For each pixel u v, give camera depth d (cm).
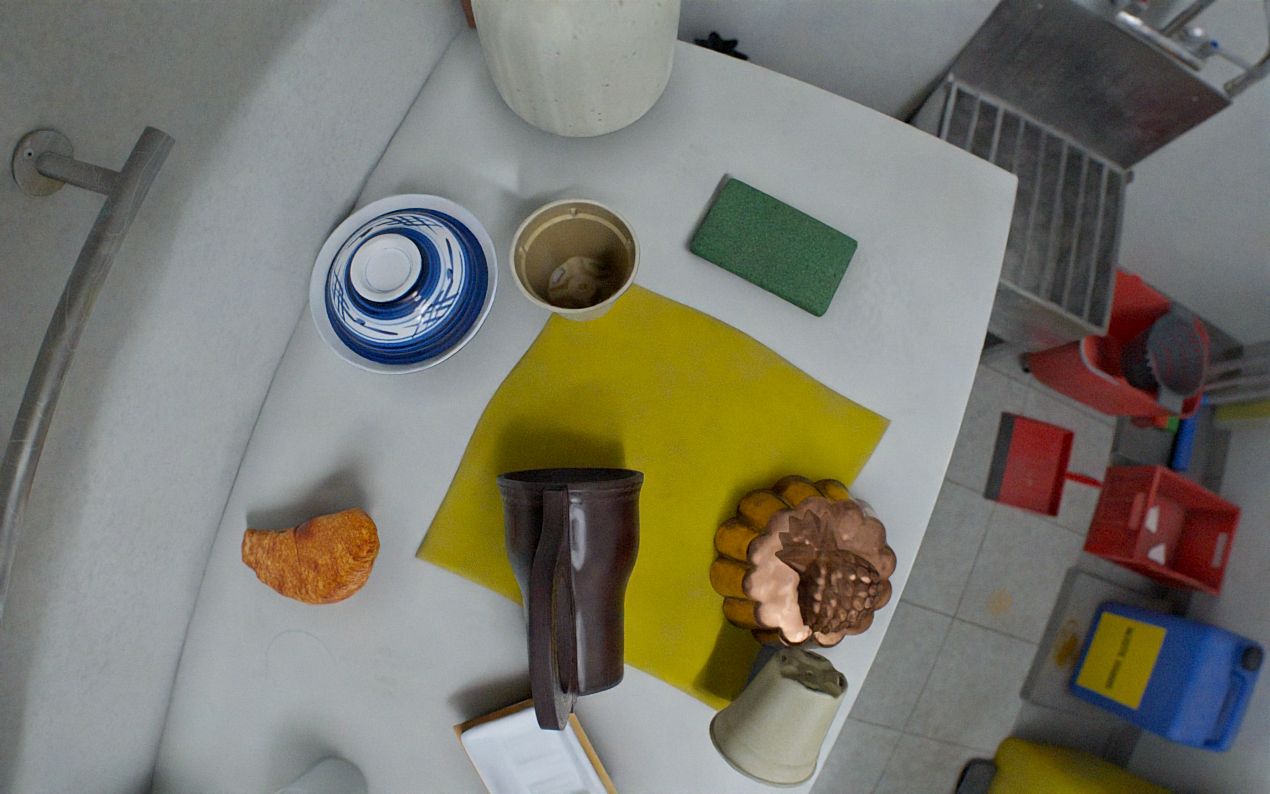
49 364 20.3
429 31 50.4
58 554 31.6
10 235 21.9
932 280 51.7
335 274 42.9
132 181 21.0
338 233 44.5
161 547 42.9
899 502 49.9
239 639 49.0
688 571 49.4
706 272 51.8
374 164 53.3
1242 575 113.9
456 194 52.6
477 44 54.2
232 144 34.8
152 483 39.8
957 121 115.3
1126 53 76.9
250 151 36.9
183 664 48.7
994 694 134.9
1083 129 99.3
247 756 47.9
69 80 21.3
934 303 51.5
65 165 21.1
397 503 50.1
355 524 40.9
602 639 41.9
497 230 52.2
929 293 51.6
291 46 35.3
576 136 50.1
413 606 49.3
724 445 50.3
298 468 50.4
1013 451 140.3
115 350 32.1
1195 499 127.1
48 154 21.4
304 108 40.1
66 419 29.7
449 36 54.2
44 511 29.7
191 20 26.4
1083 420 141.3
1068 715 133.9
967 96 106.5
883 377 50.9
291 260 47.5
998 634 136.4
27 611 29.6
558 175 52.7
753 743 40.3
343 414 50.8
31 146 20.6
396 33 45.9
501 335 51.4
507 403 50.7
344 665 48.8
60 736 34.2
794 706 39.2
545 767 45.8
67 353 20.8
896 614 137.3
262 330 47.5
